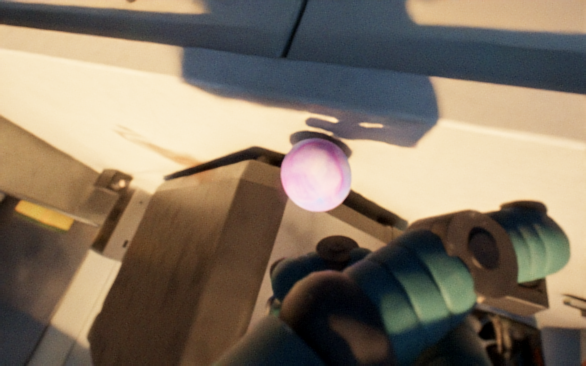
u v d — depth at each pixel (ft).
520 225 0.206
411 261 0.179
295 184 0.506
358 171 0.642
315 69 0.517
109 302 1.025
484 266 0.182
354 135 0.524
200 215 0.722
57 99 0.929
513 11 0.591
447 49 0.572
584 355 1.106
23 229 2.276
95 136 1.174
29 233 2.248
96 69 0.649
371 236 0.686
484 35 0.573
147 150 1.089
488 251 0.187
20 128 1.601
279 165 0.770
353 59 0.603
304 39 0.661
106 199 2.166
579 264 0.666
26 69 0.794
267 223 0.589
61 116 1.088
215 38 0.701
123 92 0.707
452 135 0.434
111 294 1.053
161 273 0.752
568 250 0.204
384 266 0.180
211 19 0.743
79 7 0.899
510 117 0.406
